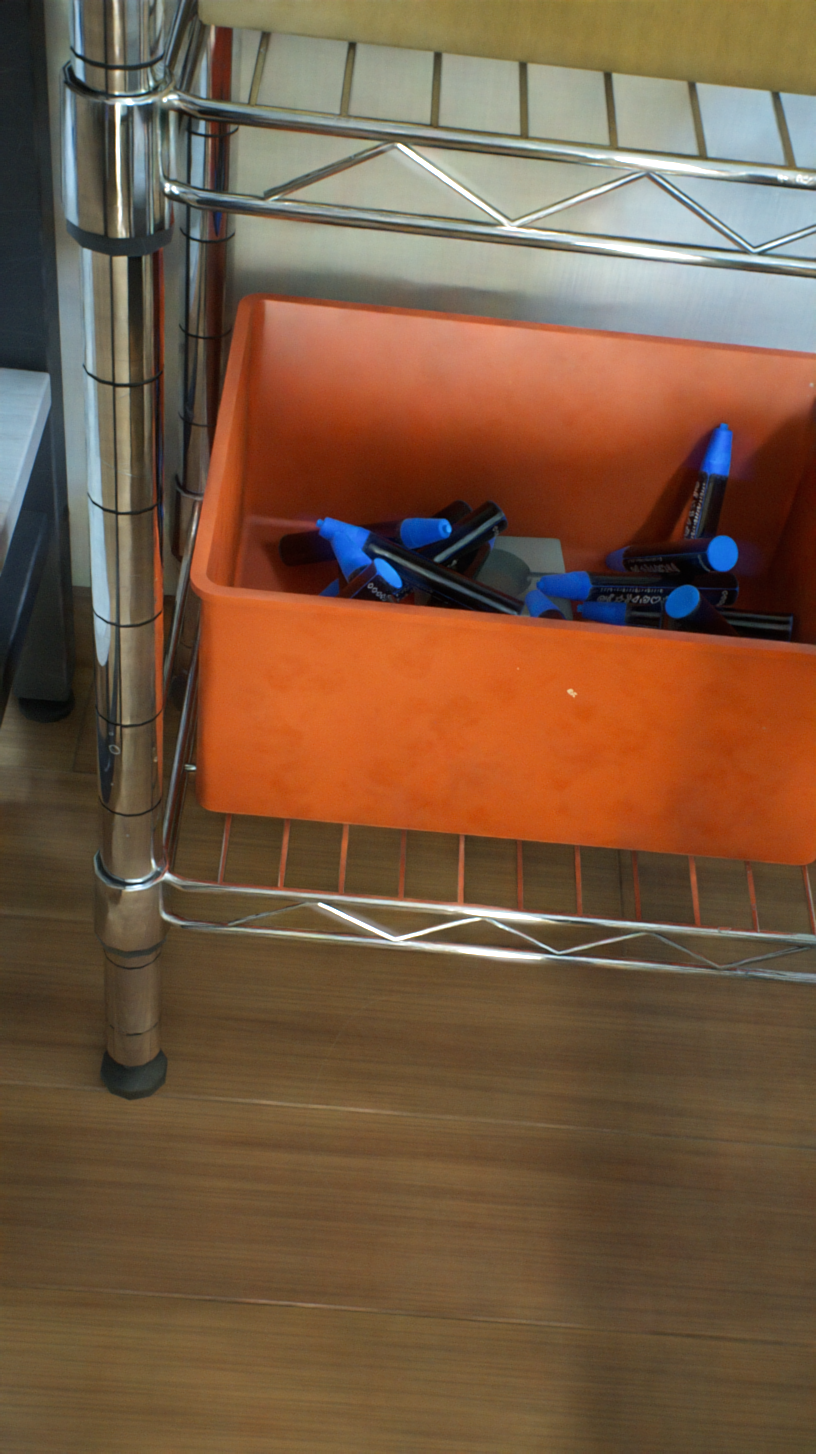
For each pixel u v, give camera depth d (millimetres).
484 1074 870
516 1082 868
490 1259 802
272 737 719
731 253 511
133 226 503
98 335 535
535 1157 841
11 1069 843
